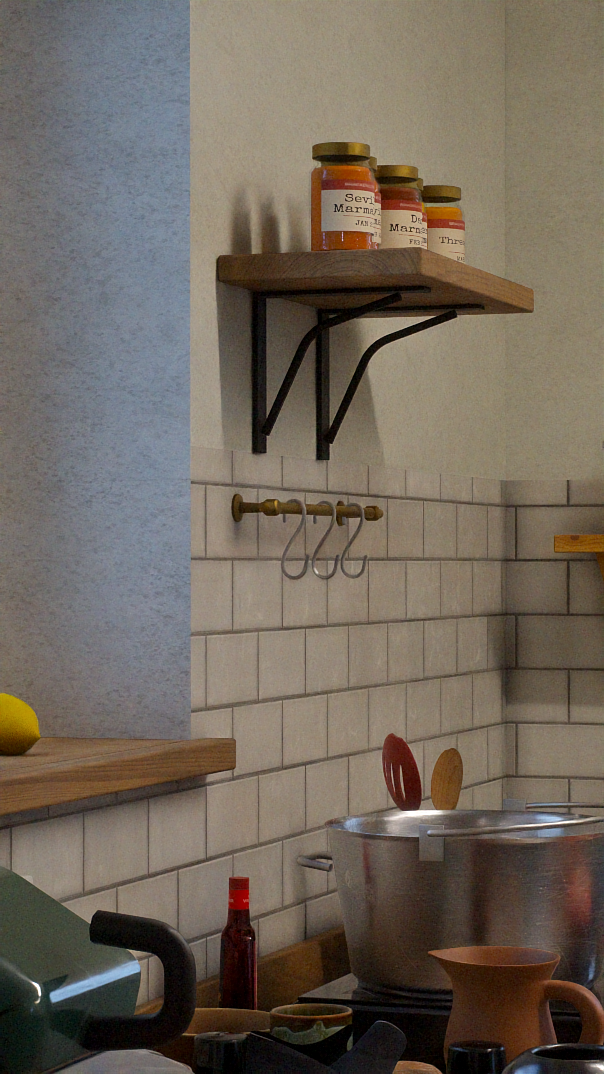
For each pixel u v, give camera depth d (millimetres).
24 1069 1066
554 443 3868
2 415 2819
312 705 3098
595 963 2653
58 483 2797
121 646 2772
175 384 2755
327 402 3131
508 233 3893
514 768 3883
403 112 3436
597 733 3844
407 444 3446
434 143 3564
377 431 3330
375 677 3318
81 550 2788
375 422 3322
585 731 3850
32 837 2393
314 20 3115
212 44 2812
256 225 2933
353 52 3248
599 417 3847
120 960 1143
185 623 2749
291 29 3041
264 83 2958
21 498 2811
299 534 3059
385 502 3359
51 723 2797
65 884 2458
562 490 3864
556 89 3872
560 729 3862
